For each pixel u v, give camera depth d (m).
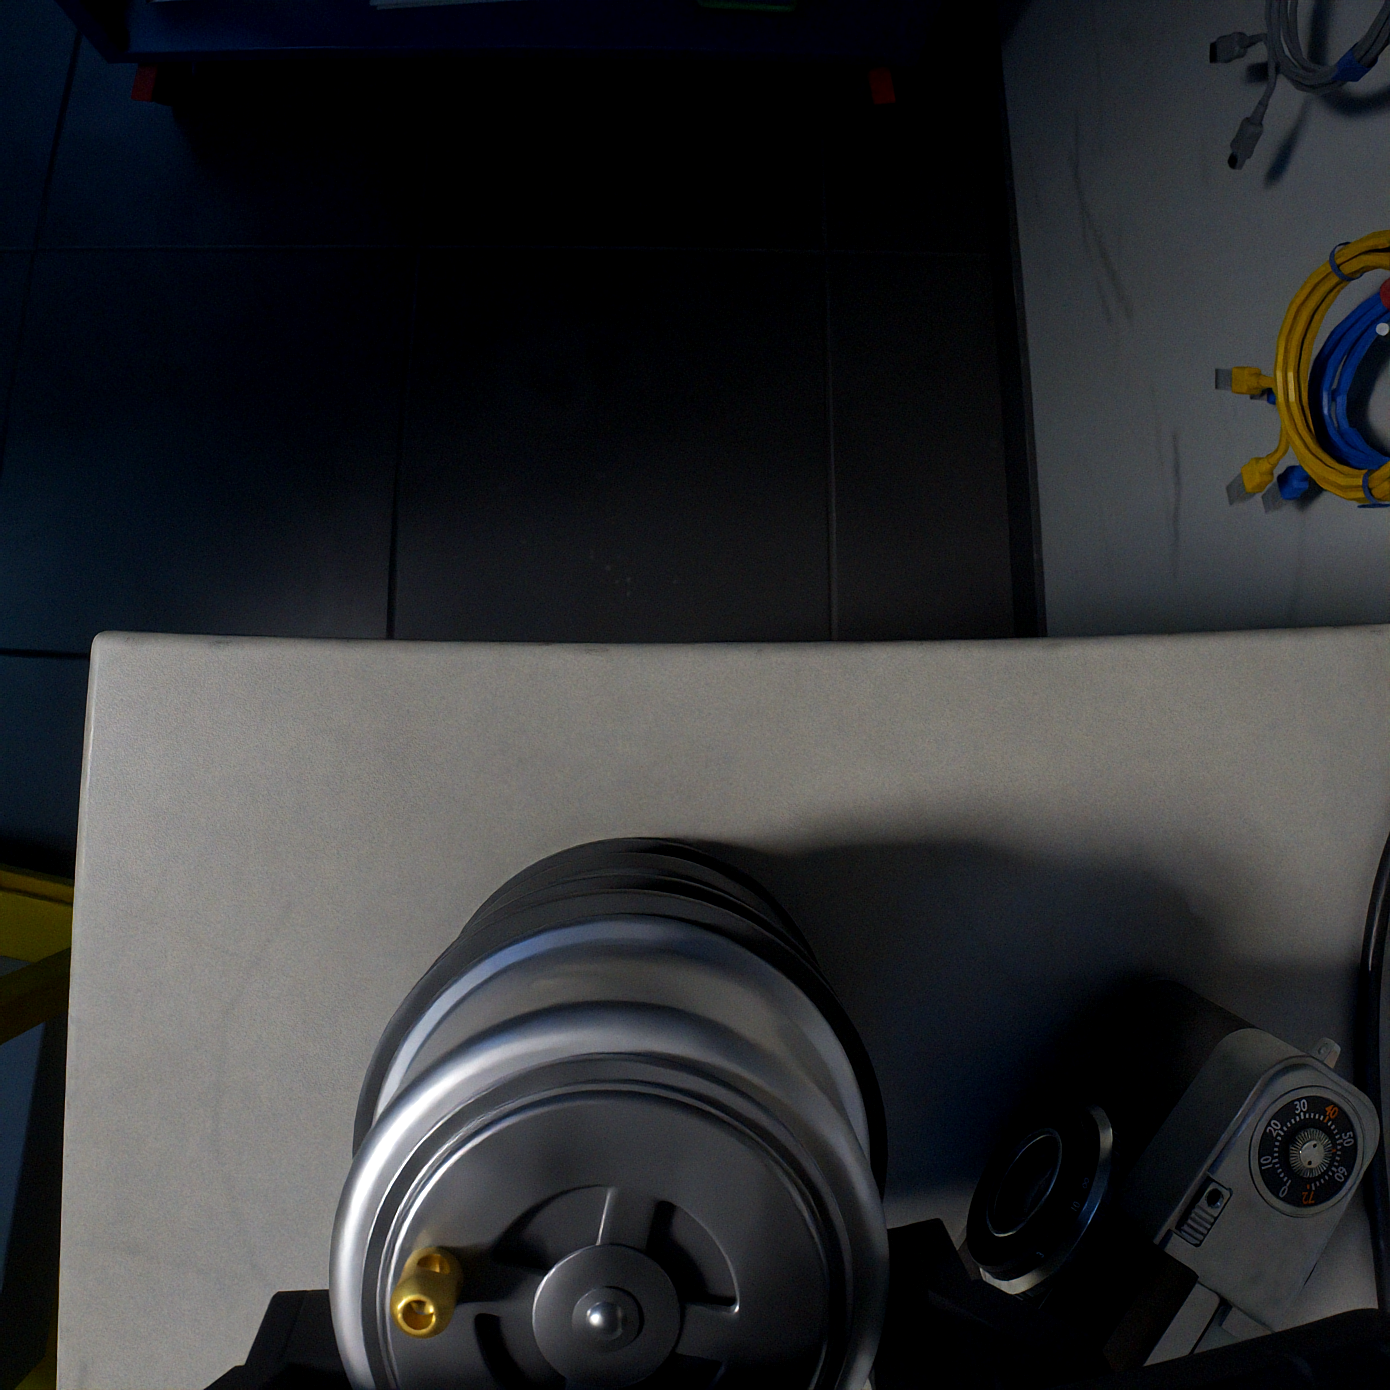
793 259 1.255
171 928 0.240
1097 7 0.957
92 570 1.121
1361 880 0.257
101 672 0.254
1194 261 0.781
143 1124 0.227
